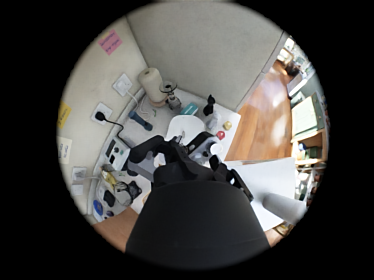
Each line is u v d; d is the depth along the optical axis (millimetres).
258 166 346
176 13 122
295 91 1205
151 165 72
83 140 234
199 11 106
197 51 236
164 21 152
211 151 143
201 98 461
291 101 1401
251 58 176
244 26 106
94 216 260
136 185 338
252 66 196
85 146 250
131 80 365
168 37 212
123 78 312
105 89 262
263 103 1430
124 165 348
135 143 404
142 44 262
